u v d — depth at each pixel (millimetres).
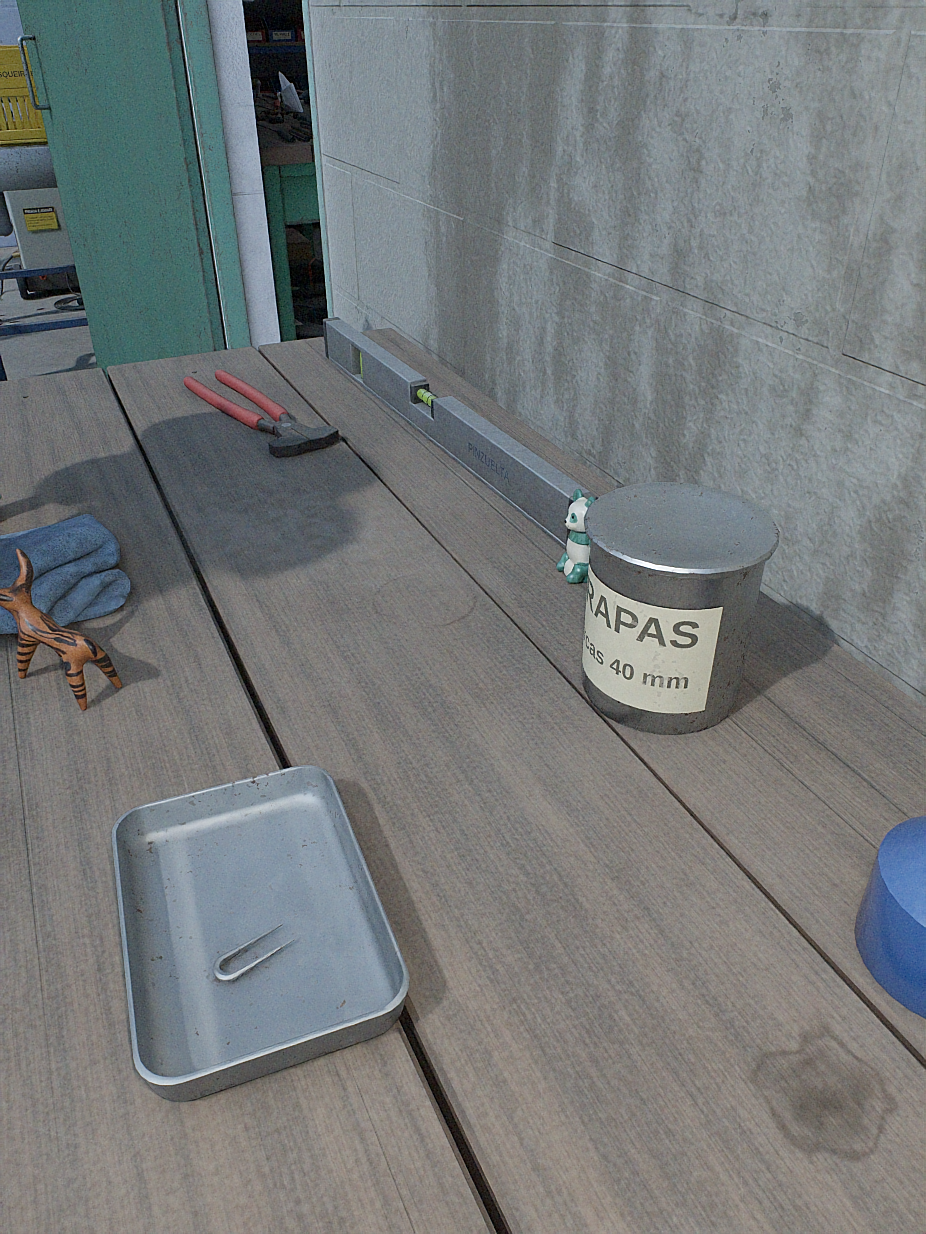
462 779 566
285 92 3301
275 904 485
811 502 707
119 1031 429
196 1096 395
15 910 486
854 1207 364
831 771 569
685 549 547
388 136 1260
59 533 742
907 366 600
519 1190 370
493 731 603
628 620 562
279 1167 378
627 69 780
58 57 2696
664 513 586
